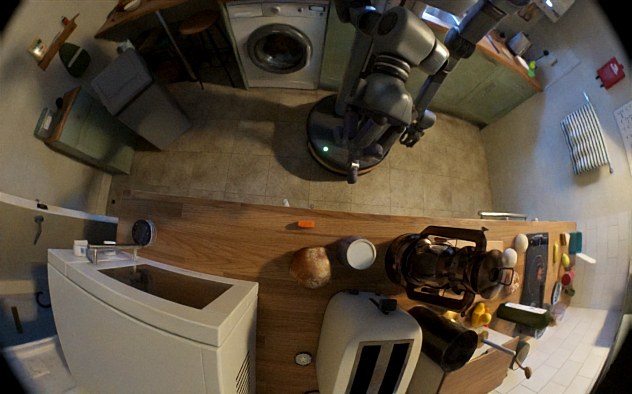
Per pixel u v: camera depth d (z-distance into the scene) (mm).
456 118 1666
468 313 449
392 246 466
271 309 439
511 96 1049
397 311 316
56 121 579
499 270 199
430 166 1530
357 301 368
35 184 516
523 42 649
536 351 308
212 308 243
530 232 516
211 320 205
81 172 989
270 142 1494
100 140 971
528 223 523
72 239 558
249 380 313
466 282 233
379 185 1470
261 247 469
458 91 1249
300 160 1477
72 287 170
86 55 684
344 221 492
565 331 274
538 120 901
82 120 753
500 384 246
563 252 507
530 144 1026
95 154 940
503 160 1368
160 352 172
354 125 313
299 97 1591
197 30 949
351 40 1028
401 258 428
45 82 414
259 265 460
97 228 688
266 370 400
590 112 338
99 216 682
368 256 412
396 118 259
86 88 847
